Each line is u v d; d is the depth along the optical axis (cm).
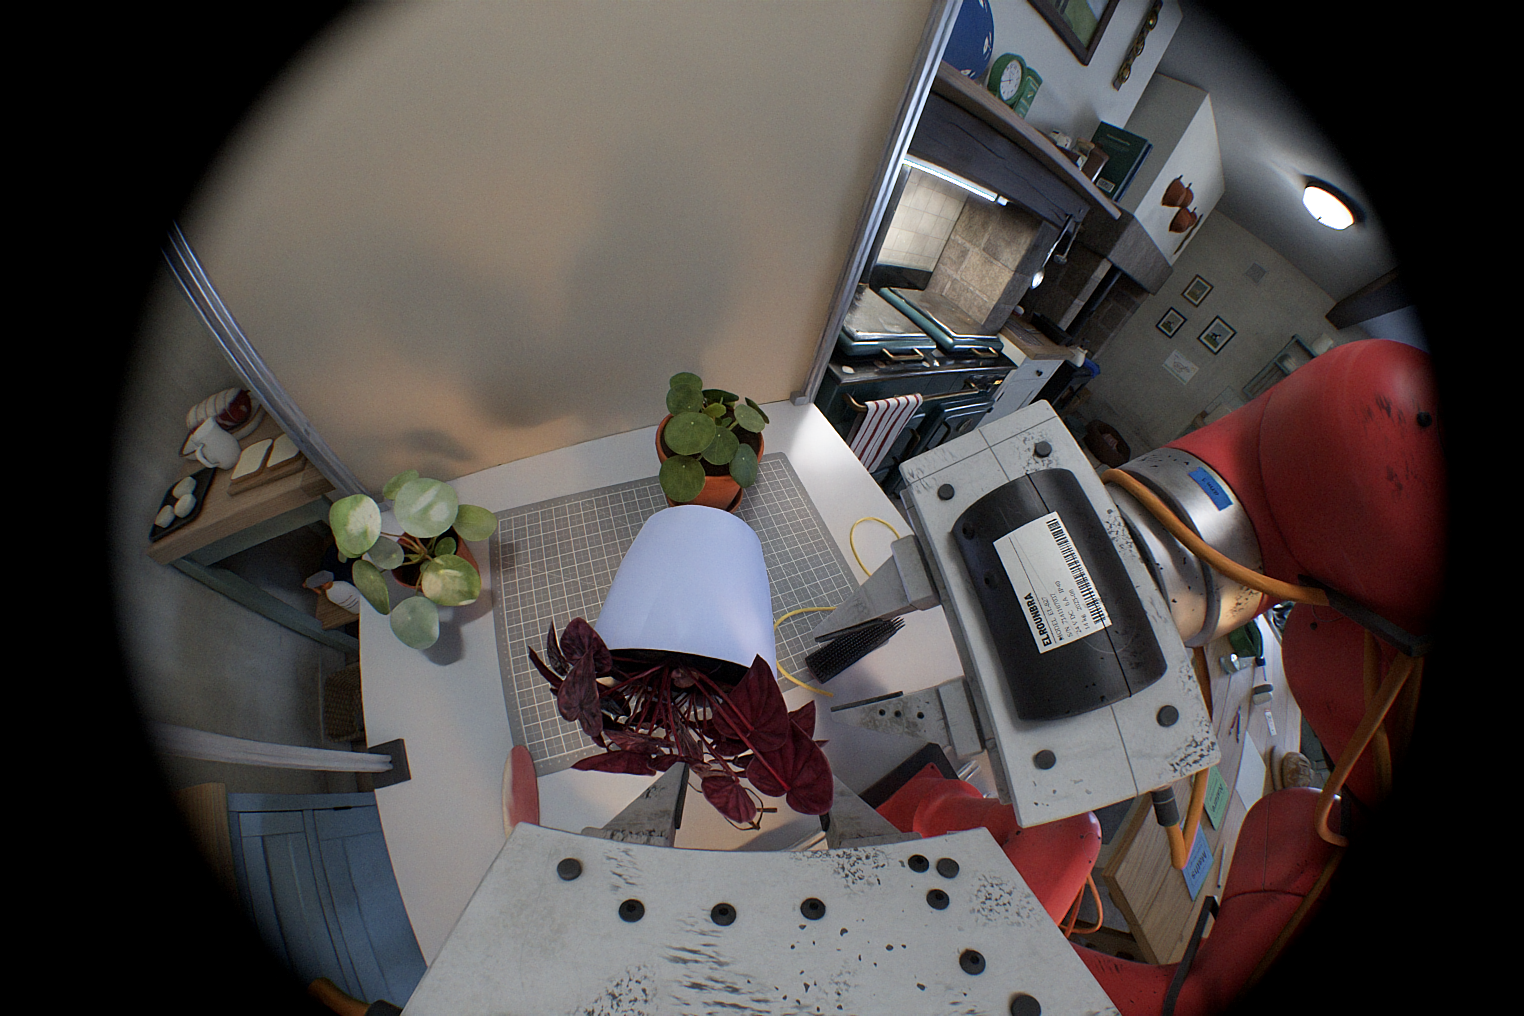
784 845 40.4
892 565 15.6
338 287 26.4
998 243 124.9
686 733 19.0
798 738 14.3
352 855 34.8
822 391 103.5
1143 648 7.2
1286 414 5.4
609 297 50.4
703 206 45.1
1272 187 76.7
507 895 5.2
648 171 37.6
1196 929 7.4
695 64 28.0
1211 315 197.5
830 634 16.6
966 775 47.9
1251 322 169.6
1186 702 7.0
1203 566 7.8
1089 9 36.0
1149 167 96.9
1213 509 7.6
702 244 50.3
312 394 32.4
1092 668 7.5
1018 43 46.3
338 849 32.4
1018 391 182.9
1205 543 7.3
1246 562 6.8
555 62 21.9
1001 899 6.0
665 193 41.2
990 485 12.6
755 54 29.0
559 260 41.9
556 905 5.4
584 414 66.0
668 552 20.9
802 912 6.2
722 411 51.8
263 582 63.0
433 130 21.1
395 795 30.5
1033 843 21.9
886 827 10.9
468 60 17.4
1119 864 47.7
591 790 39.5
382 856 41.6
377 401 40.3
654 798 11.8
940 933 5.4
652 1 20.0
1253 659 92.9
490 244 35.0
